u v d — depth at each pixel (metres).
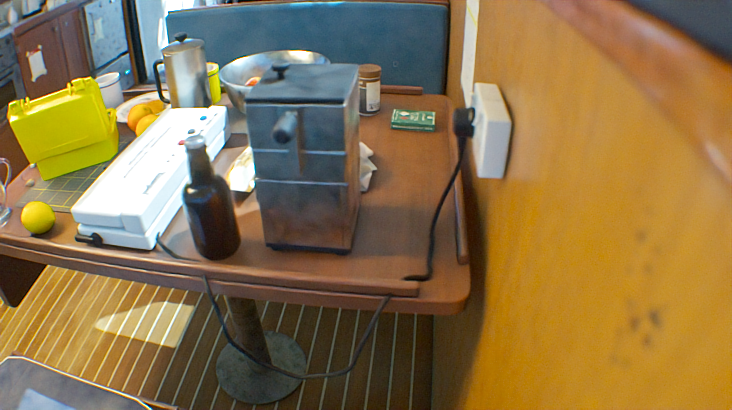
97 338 1.351
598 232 0.238
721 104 0.103
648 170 0.179
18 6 2.290
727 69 0.101
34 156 0.734
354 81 0.574
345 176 0.565
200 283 0.605
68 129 0.736
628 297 0.190
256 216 0.718
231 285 0.598
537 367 0.325
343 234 0.619
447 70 1.537
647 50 0.151
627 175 0.202
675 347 0.140
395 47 1.486
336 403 1.212
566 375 0.259
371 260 0.635
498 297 0.510
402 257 0.639
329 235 0.622
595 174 0.247
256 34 1.504
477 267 0.688
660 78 0.143
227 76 0.994
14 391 0.691
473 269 0.728
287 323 1.457
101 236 0.638
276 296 0.598
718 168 0.106
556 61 0.322
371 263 0.630
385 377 1.286
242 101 0.914
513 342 0.413
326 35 1.486
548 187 0.345
